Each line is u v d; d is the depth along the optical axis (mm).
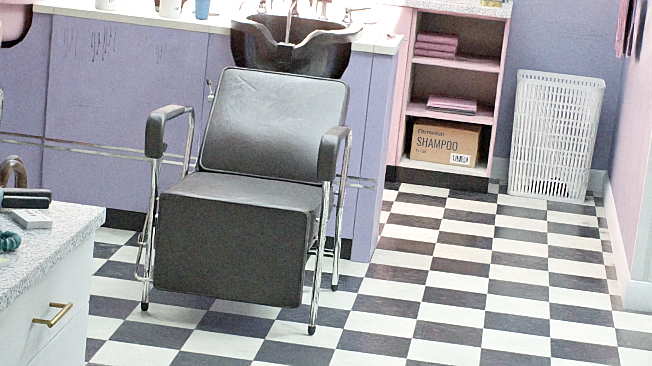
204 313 5780
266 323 5742
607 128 8503
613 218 7531
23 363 3057
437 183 8240
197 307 5840
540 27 8444
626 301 6409
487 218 7688
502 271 6772
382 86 6521
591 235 7572
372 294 6237
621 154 7725
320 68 6469
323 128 6113
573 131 8135
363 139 6582
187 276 5592
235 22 6470
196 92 6603
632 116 7364
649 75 6757
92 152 6700
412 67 8254
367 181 6603
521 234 7446
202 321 5687
